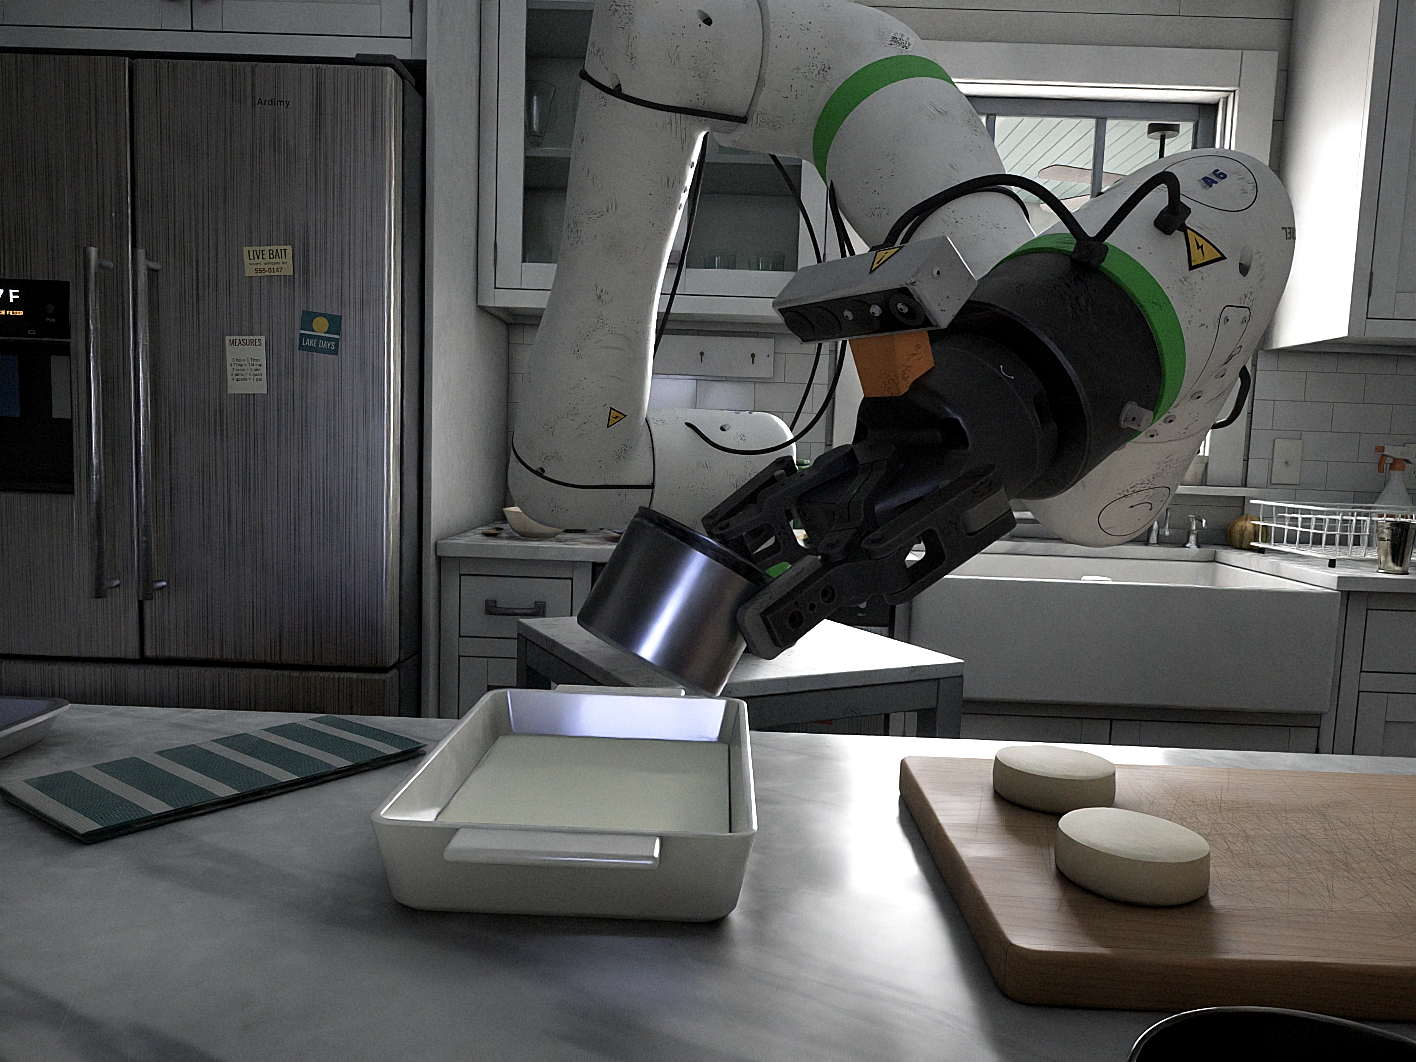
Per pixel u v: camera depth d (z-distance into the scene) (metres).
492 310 2.330
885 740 0.737
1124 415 0.424
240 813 0.553
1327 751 2.045
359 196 1.744
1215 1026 0.195
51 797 0.544
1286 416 2.583
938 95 0.741
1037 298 0.418
